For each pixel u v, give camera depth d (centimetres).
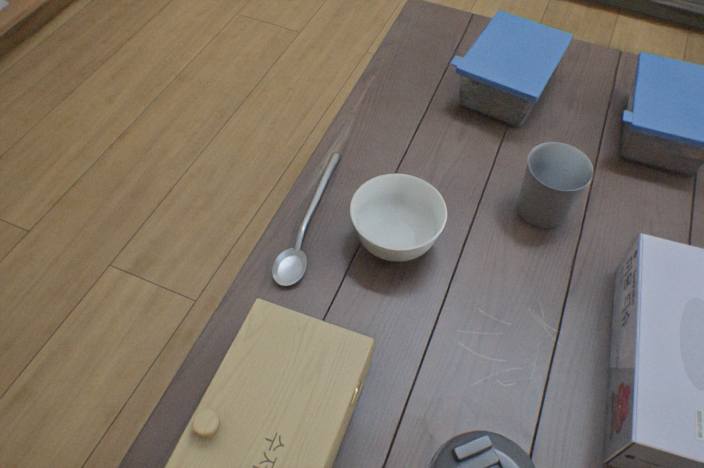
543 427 57.5
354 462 55.1
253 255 68.3
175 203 114.2
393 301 65.3
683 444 49.8
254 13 150.8
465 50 91.6
